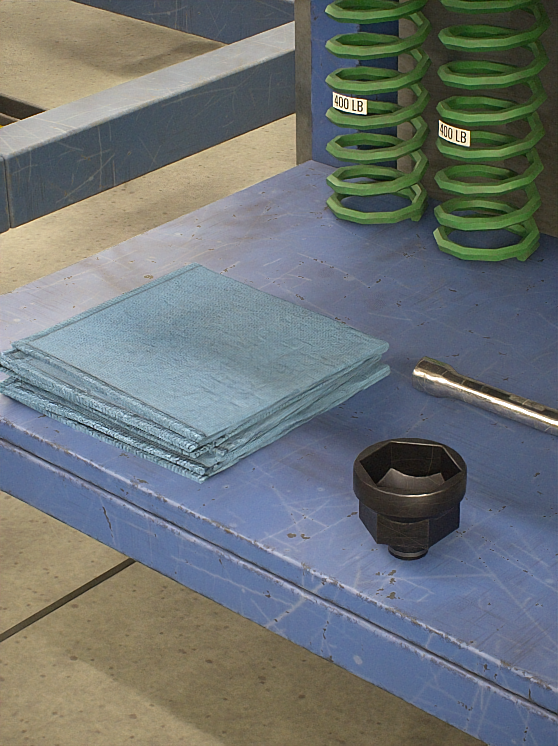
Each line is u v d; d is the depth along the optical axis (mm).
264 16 2041
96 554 1402
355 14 1302
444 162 1572
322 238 1364
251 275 1311
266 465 1085
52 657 1292
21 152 1638
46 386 1134
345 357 1144
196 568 1059
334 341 1162
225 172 2058
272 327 1181
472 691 939
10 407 1151
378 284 1294
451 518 983
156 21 2160
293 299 1276
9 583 1371
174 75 1802
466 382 1133
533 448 1097
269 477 1073
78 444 1110
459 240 1357
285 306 1207
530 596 966
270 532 1023
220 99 1810
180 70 1814
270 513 1040
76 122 1694
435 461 1003
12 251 1884
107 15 2561
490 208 1360
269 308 1205
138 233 1918
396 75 1382
